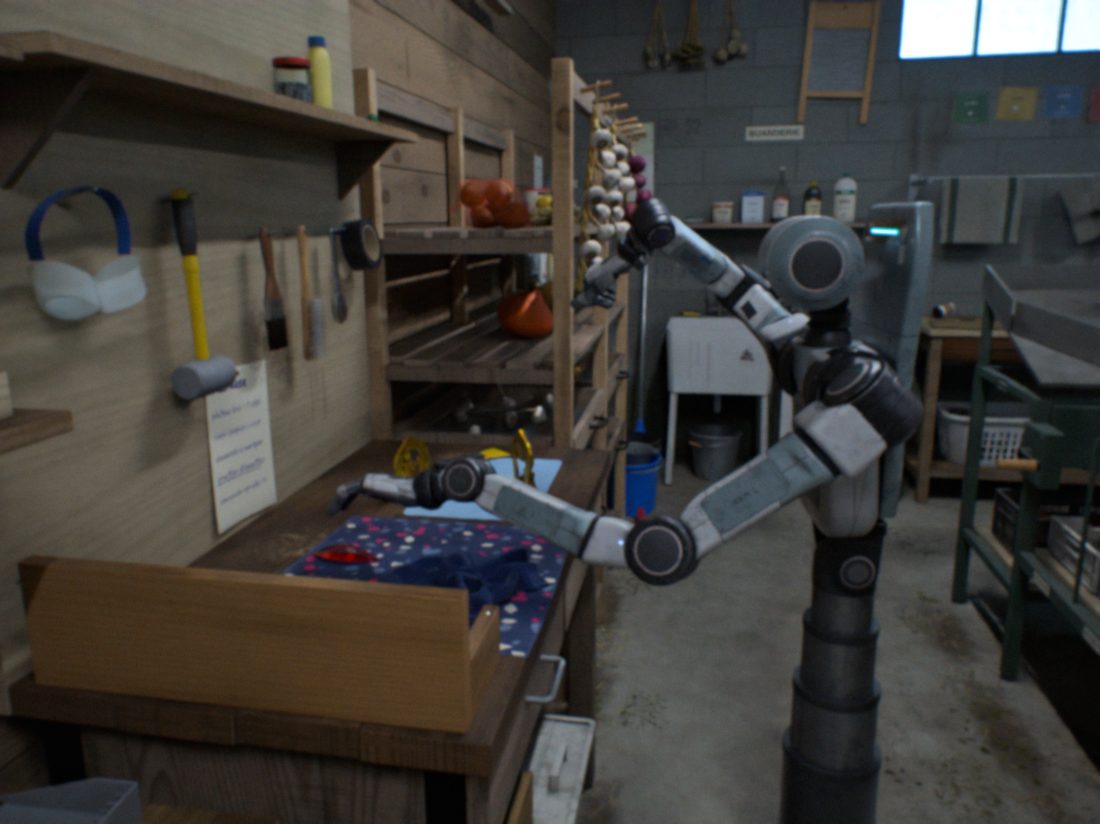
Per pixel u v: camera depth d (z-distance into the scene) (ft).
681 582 10.847
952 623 9.685
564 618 4.913
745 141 14.918
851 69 14.279
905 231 3.833
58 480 3.547
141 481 4.078
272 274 4.963
